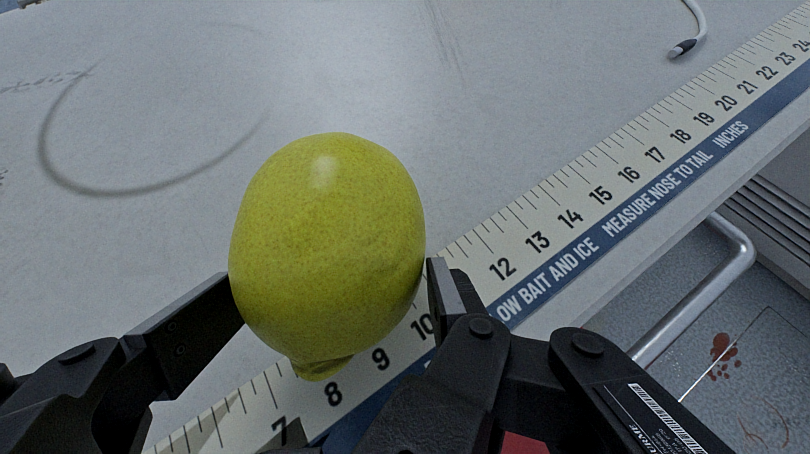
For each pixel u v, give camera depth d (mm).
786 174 738
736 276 142
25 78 216
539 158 157
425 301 124
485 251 133
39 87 210
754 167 148
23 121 194
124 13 251
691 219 136
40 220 156
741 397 762
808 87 170
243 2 249
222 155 170
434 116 175
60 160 175
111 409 55
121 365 57
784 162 729
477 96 181
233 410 109
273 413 108
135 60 218
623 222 136
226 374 116
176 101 194
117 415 56
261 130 178
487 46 203
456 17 222
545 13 218
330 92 190
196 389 115
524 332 118
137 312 130
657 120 163
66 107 198
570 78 184
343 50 210
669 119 163
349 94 188
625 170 149
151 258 142
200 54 217
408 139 168
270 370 115
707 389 774
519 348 53
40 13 260
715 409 753
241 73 204
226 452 104
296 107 185
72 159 175
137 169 169
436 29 216
